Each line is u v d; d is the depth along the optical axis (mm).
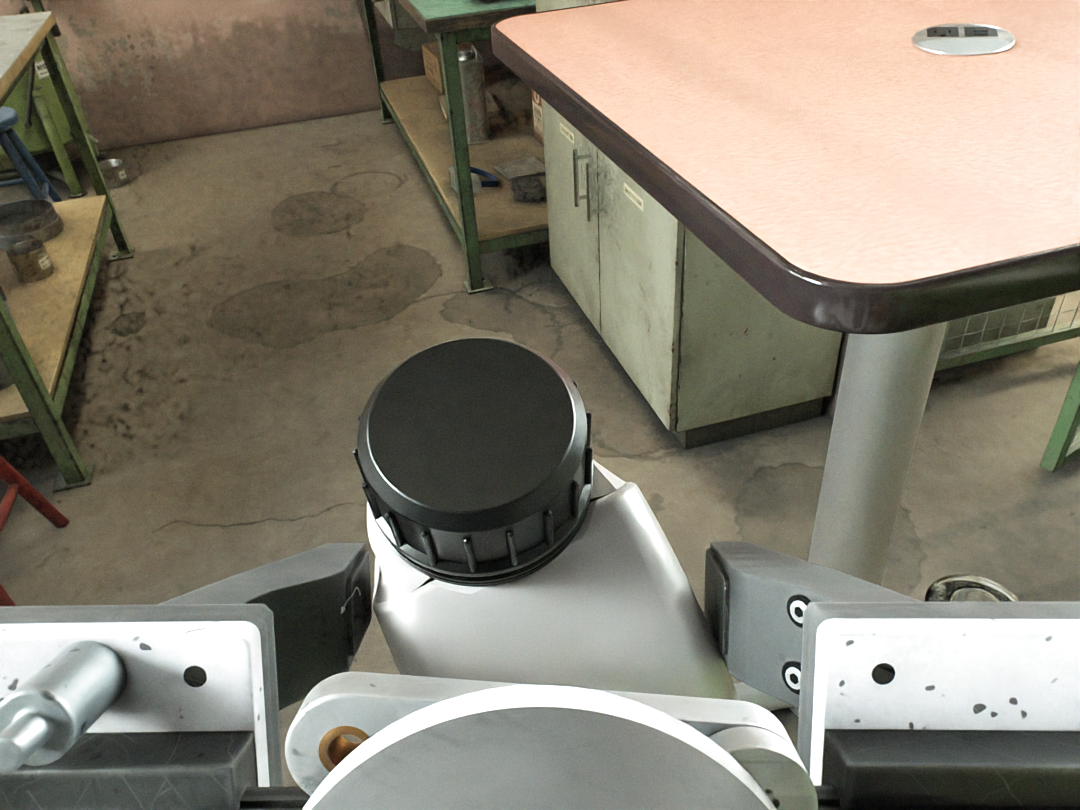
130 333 2602
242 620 112
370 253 2943
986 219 526
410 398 155
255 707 110
